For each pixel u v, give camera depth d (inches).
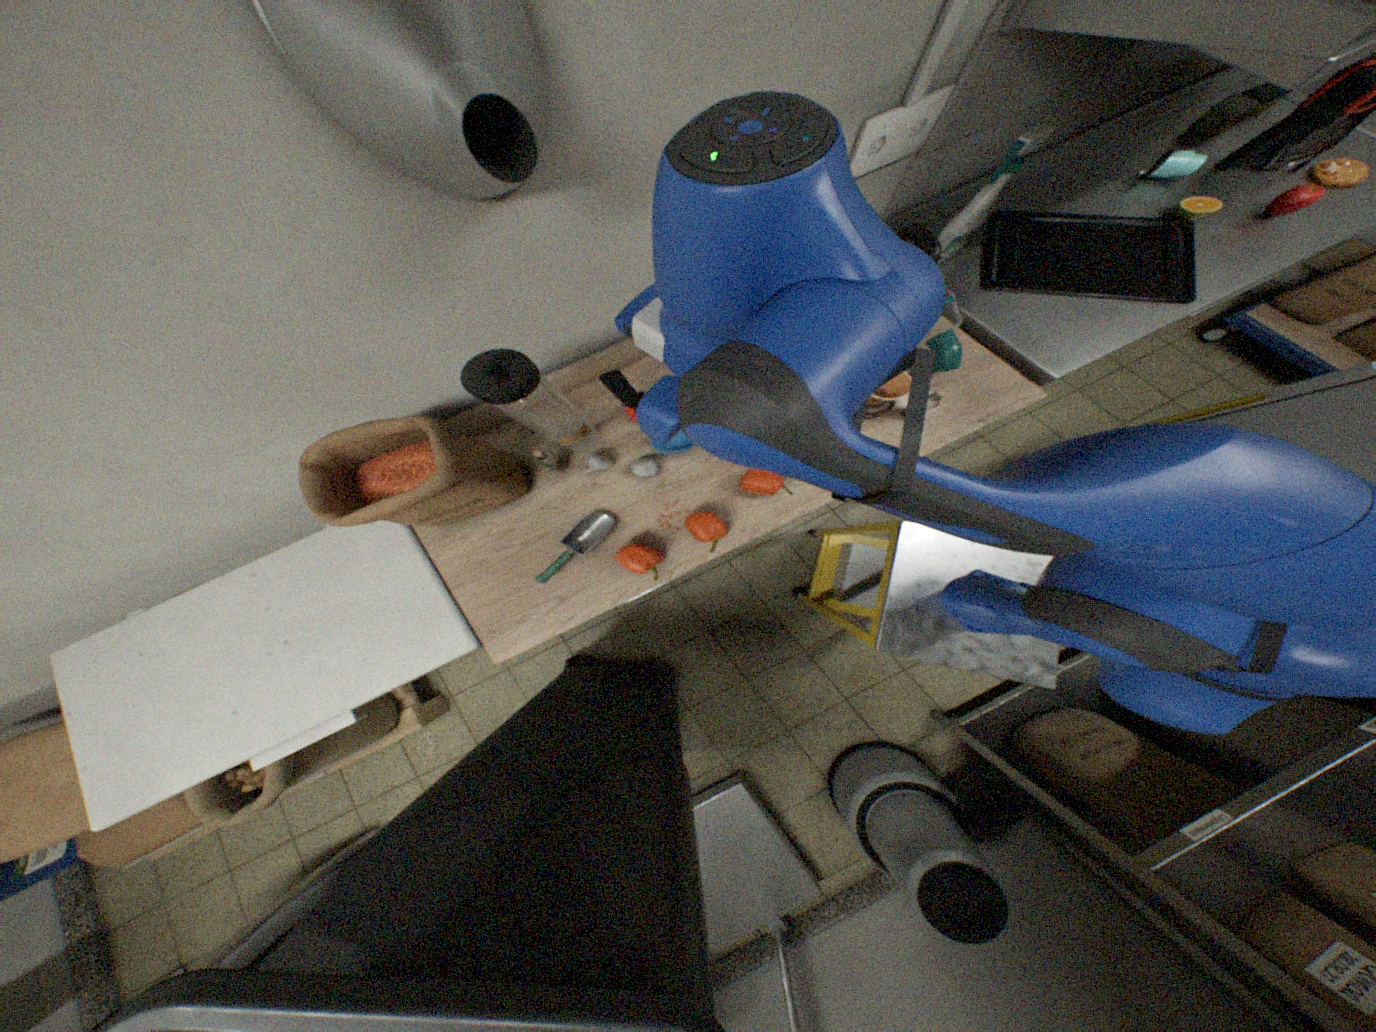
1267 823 26.66
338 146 12.07
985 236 30.64
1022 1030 30.47
